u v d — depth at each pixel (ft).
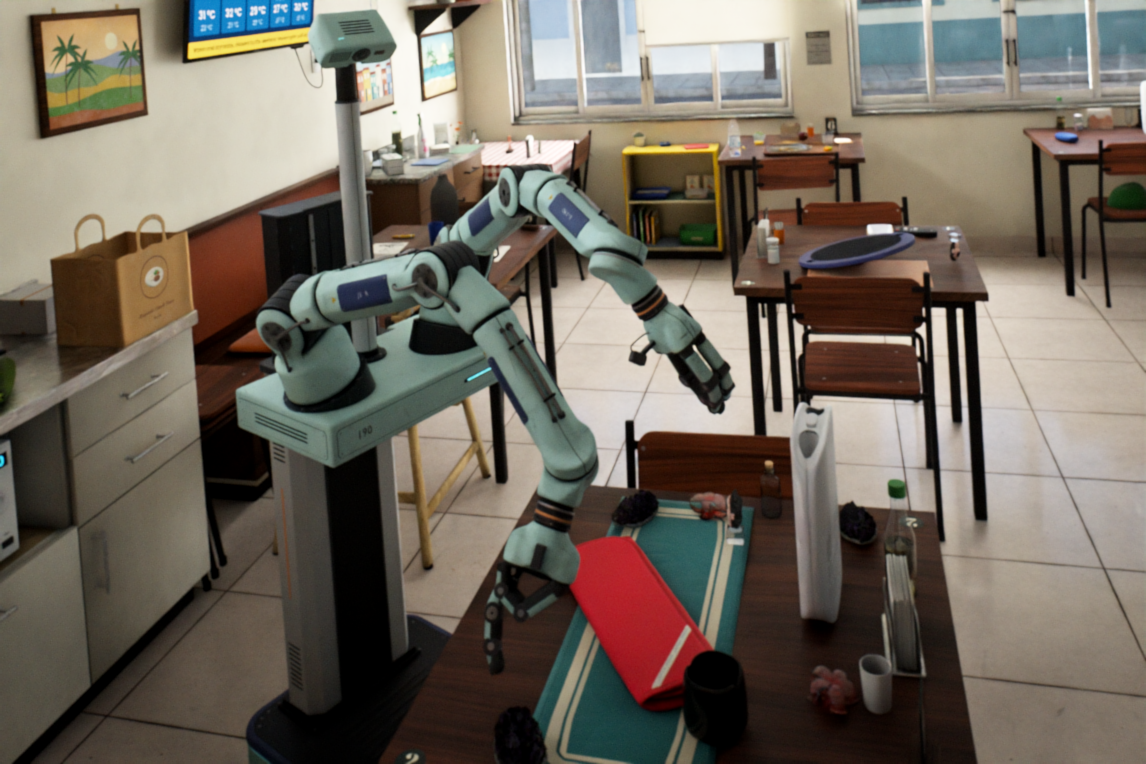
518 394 4.993
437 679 4.937
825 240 12.244
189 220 12.618
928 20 19.582
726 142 20.621
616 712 4.621
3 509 7.523
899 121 19.672
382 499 7.317
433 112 20.431
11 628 7.425
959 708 4.504
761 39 20.172
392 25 18.775
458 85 21.872
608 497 6.553
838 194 16.461
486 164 19.055
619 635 5.007
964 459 11.451
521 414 4.978
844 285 10.039
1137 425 11.960
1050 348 14.438
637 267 5.135
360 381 6.181
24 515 8.184
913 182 19.653
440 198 13.866
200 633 9.257
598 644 5.102
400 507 11.272
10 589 7.437
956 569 9.416
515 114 21.991
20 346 8.923
